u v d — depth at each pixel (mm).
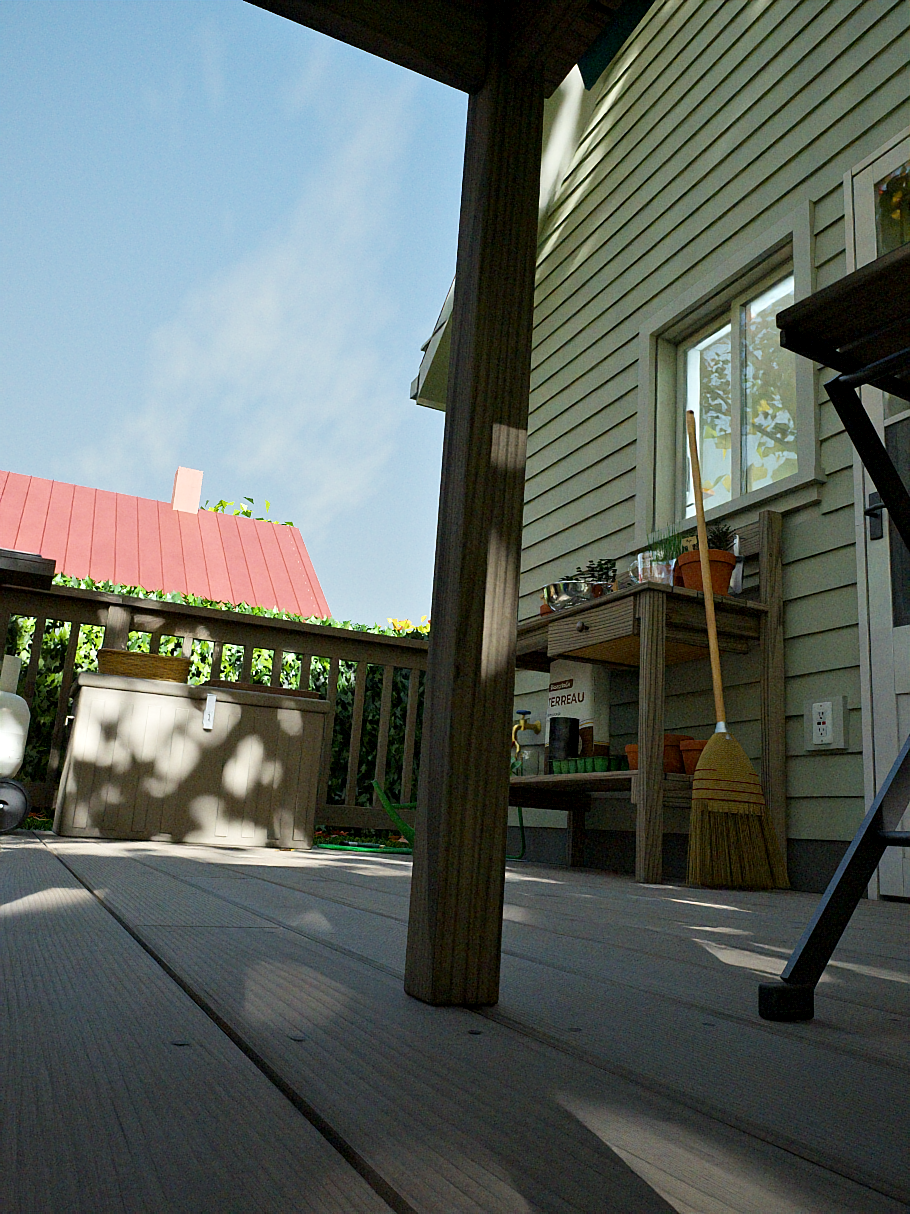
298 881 1582
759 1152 313
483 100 684
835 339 661
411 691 4384
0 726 3046
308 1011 498
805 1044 495
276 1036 435
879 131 2789
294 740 3517
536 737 4019
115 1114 308
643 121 4059
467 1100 351
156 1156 273
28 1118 299
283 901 1170
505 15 691
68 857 1863
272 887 1403
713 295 3434
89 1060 372
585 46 742
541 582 4232
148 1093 334
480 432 616
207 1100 330
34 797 3635
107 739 3242
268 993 542
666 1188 274
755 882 2362
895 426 2504
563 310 4462
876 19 2863
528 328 648
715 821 2410
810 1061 456
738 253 3273
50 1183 248
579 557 3973
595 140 4426
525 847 3875
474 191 672
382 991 573
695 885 2511
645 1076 406
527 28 656
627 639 2777
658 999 627
